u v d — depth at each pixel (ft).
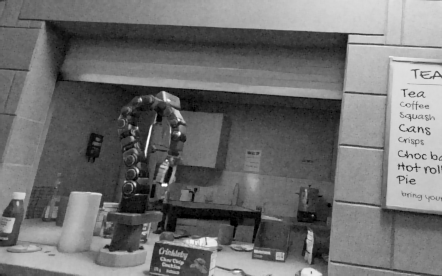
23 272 3.096
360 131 3.881
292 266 4.337
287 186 12.737
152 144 4.178
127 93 13.738
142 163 3.842
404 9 4.163
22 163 4.623
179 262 3.218
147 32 4.805
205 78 4.836
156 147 4.207
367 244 3.599
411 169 3.675
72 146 11.017
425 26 4.075
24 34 4.746
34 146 4.790
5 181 4.399
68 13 4.738
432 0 4.156
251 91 4.696
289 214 12.497
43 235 4.499
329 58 4.682
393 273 3.507
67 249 3.764
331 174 12.255
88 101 11.561
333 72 4.629
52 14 4.767
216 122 12.549
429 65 3.914
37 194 9.567
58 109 10.309
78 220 3.846
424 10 4.122
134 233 3.611
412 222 3.596
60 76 5.118
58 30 5.021
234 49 4.886
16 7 4.873
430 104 3.811
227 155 13.307
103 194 12.805
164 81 4.890
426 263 3.491
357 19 4.198
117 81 4.982
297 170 12.851
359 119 3.914
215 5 4.484
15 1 4.900
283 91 4.640
